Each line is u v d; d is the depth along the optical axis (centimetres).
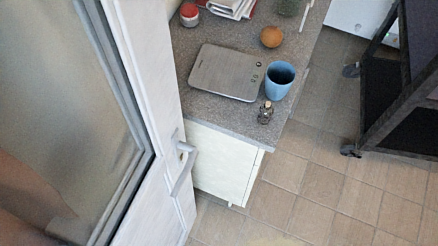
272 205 188.7
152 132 71.9
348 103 217.5
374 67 206.0
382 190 193.6
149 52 55.7
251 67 117.1
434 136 187.1
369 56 208.6
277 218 185.8
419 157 184.0
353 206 189.4
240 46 123.1
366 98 196.5
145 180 80.0
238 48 122.7
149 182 81.3
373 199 191.3
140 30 50.1
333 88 222.2
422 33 156.8
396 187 194.5
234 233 182.0
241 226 183.6
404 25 157.7
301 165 199.0
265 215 186.3
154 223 107.2
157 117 70.3
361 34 234.0
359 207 189.2
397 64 207.3
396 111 150.4
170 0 122.5
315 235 182.4
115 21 43.8
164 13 55.9
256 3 130.5
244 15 122.9
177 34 124.8
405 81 146.5
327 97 219.1
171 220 131.4
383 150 184.3
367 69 205.3
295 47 123.4
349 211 188.2
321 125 210.6
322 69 228.3
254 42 124.0
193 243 179.4
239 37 124.8
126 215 76.5
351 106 216.6
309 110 214.8
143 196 80.3
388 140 185.5
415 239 182.5
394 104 152.7
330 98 218.8
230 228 183.0
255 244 179.7
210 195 190.4
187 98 113.4
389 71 205.0
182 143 89.3
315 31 126.7
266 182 194.3
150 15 51.5
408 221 186.5
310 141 205.7
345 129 209.6
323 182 194.9
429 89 133.7
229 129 108.9
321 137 207.0
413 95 138.6
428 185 195.4
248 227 183.4
